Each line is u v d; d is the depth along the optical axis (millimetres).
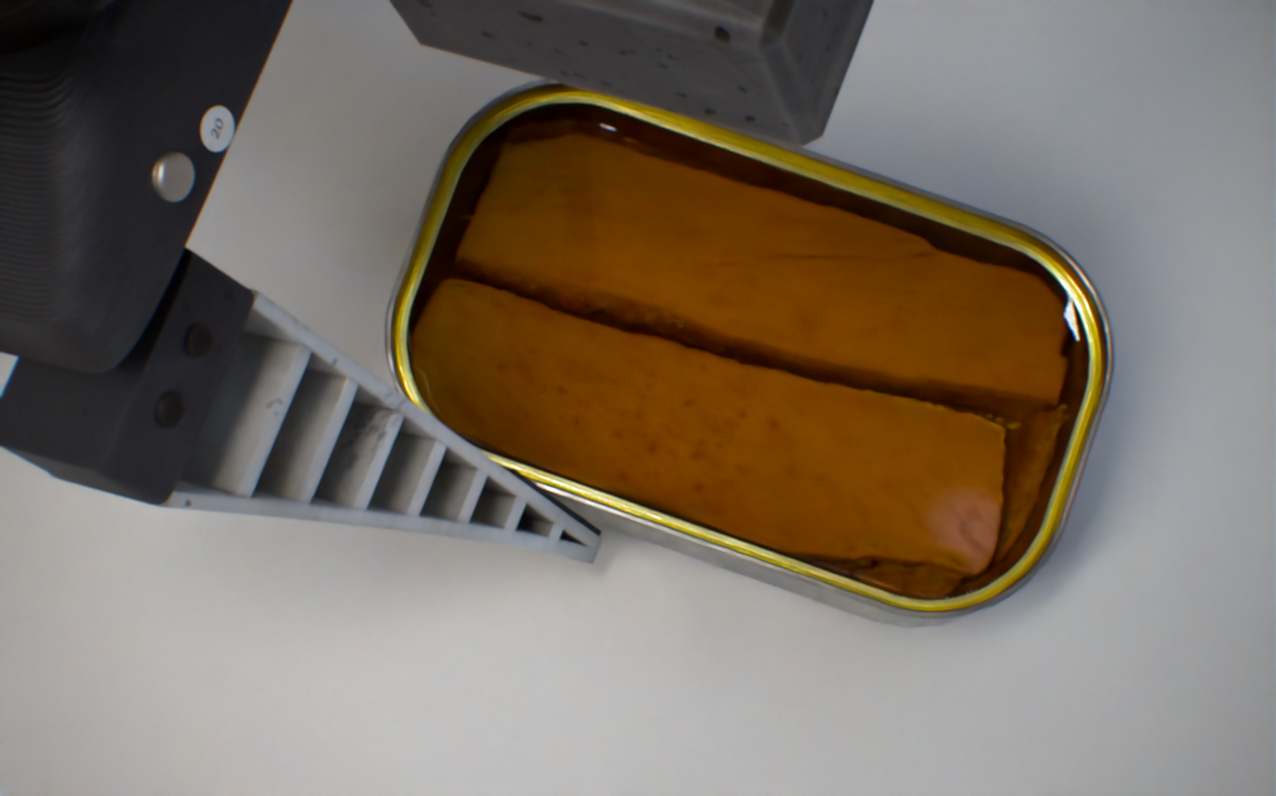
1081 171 433
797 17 228
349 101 433
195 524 423
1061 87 435
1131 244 431
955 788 418
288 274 429
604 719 419
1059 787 418
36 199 303
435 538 423
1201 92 435
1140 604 422
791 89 234
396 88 434
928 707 420
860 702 420
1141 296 430
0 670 419
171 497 327
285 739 418
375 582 422
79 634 420
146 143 306
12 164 304
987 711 420
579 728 419
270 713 419
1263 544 424
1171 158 433
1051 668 421
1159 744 419
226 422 343
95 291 305
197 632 420
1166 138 434
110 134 302
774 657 421
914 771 418
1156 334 429
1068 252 431
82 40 299
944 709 420
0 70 304
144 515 423
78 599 421
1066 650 421
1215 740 419
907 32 436
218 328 329
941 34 436
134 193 306
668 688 420
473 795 417
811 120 241
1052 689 420
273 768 417
